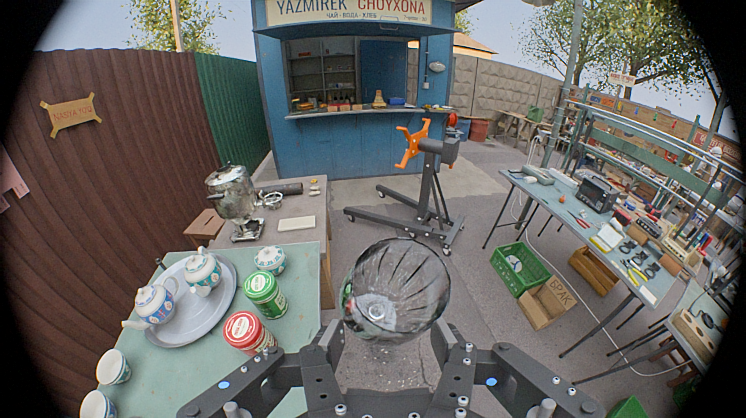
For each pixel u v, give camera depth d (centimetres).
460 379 5.7
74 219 46.1
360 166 270.6
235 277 58.4
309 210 120.3
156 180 105.1
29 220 24.0
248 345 33.8
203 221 132.5
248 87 266.8
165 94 105.6
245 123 260.7
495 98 439.5
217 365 37.0
